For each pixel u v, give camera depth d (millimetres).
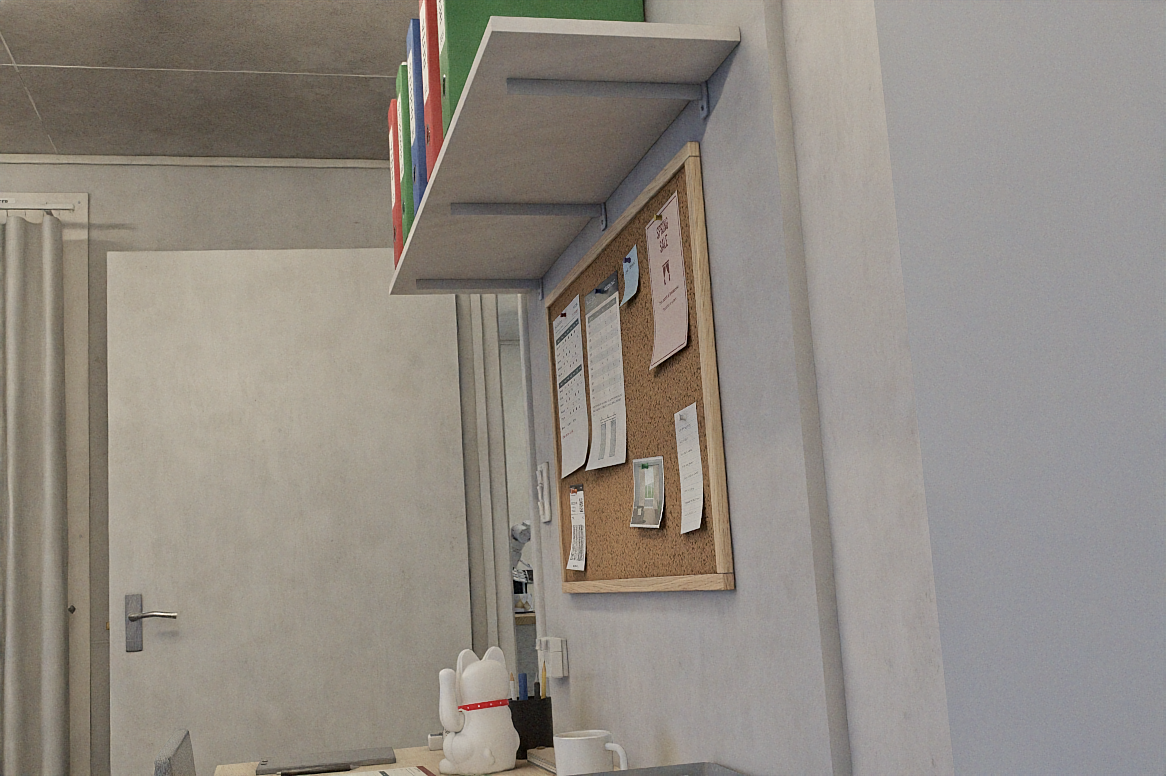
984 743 681
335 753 2385
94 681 3670
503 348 8755
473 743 2070
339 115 3703
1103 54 567
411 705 3457
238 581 3429
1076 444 594
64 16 2980
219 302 3539
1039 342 621
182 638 3381
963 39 682
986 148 663
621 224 1907
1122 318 559
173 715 3346
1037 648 630
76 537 3713
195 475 3454
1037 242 621
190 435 3468
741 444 1494
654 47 1464
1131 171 551
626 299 1880
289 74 3391
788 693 1377
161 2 2941
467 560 3546
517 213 2028
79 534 3716
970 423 686
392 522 3526
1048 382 615
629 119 1690
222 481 3464
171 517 3425
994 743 672
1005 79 644
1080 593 595
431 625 3500
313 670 3427
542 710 2233
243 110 3620
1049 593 619
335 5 3011
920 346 738
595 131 1727
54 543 3514
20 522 3527
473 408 3665
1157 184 535
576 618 2328
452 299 3657
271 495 3481
